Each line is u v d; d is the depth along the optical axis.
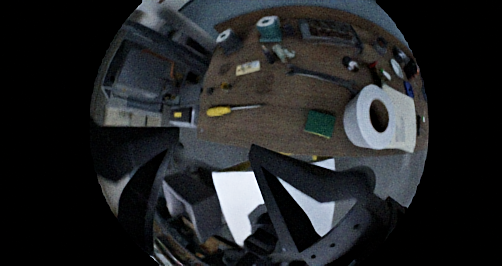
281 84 0.363
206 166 1.571
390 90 0.182
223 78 0.454
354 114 0.200
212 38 0.565
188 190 0.932
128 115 2.397
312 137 0.316
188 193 0.879
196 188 1.030
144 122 3.023
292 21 0.364
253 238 0.230
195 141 1.695
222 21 0.421
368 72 0.242
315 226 0.285
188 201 0.758
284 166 0.051
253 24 0.440
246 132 0.392
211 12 0.334
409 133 0.119
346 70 0.281
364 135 0.174
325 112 0.307
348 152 0.268
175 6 0.188
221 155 1.480
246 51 0.429
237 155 1.393
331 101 0.301
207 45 0.633
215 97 0.458
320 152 0.303
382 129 0.162
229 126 0.418
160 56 0.388
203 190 1.037
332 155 0.288
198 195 0.909
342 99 0.287
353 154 0.260
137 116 2.646
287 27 0.312
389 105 0.140
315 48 0.325
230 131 0.415
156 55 0.359
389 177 0.594
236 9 0.340
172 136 0.051
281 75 0.365
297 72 0.339
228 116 0.424
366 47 0.232
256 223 0.299
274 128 0.359
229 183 0.432
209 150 1.565
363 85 0.255
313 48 0.328
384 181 0.632
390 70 0.180
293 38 0.358
